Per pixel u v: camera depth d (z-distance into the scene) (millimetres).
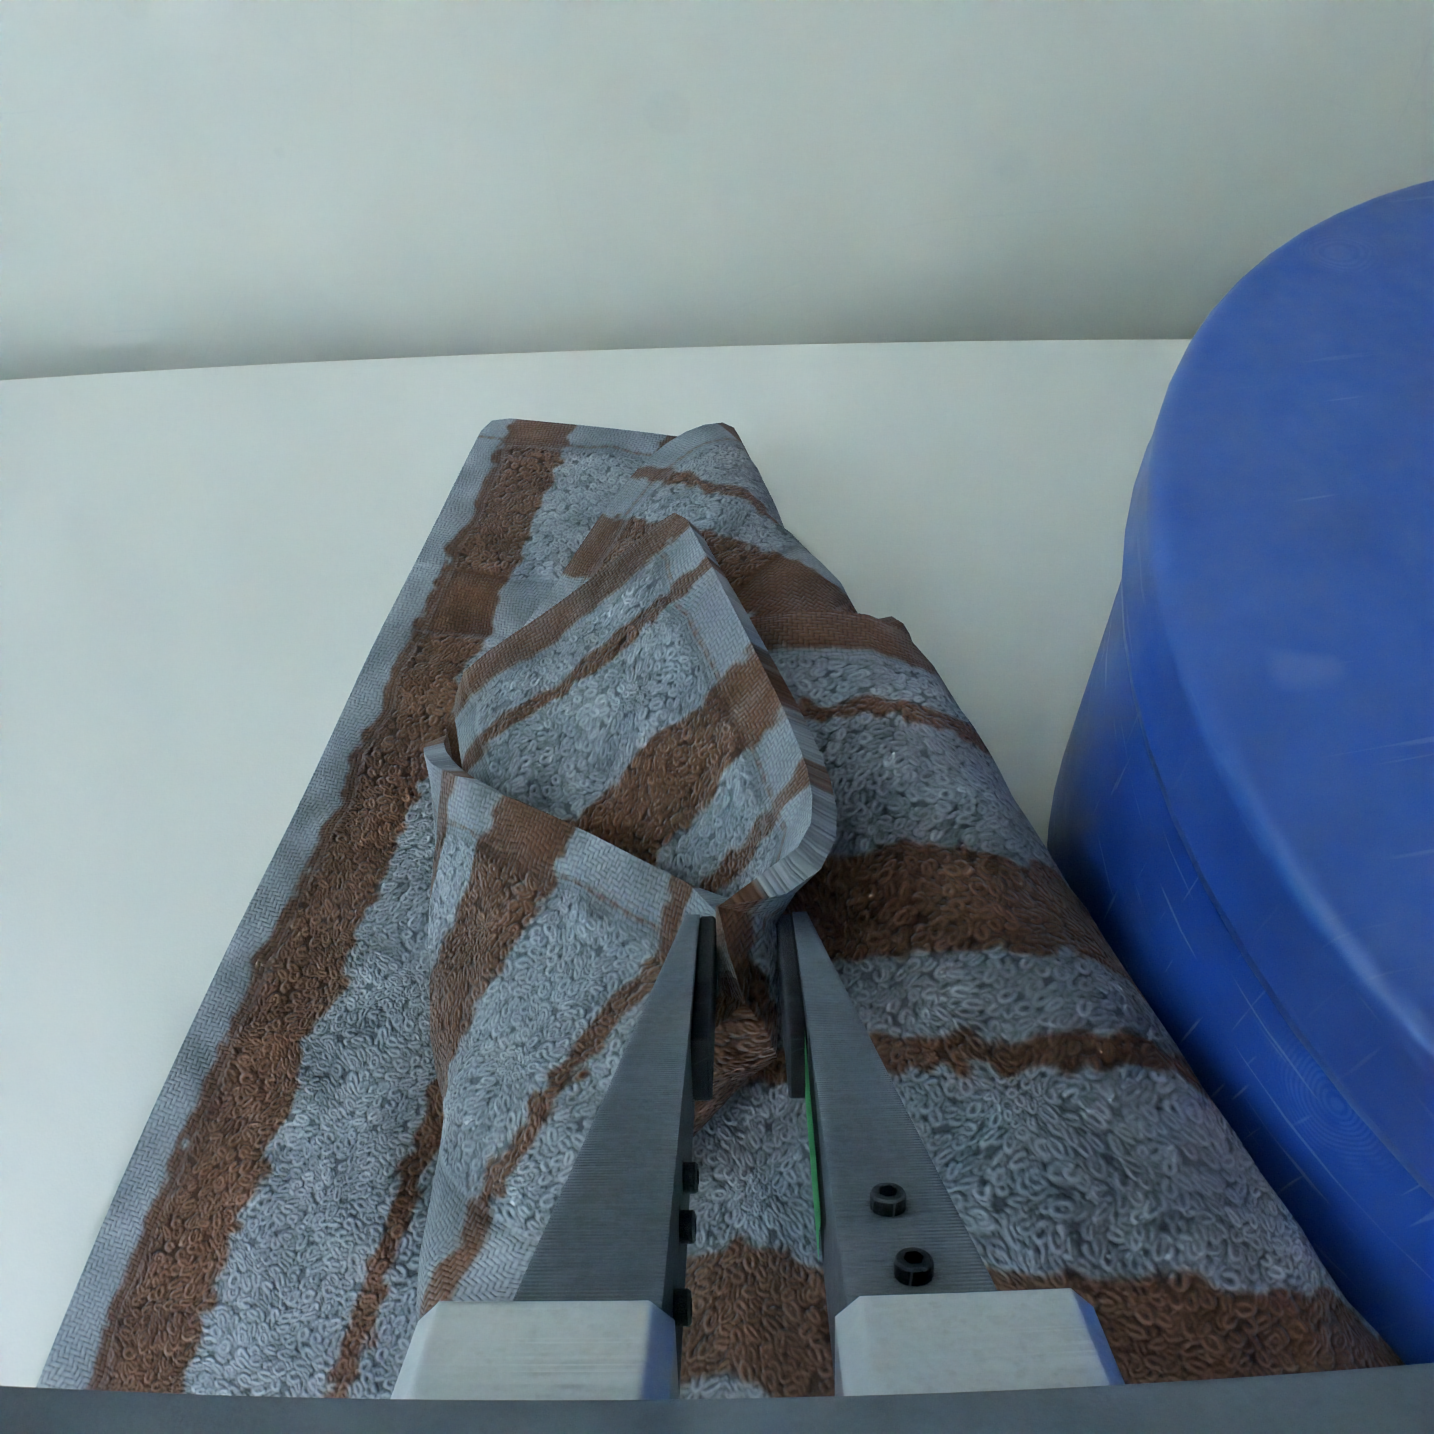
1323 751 111
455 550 251
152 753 228
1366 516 128
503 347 323
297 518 266
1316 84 252
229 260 301
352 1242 168
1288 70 250
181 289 309
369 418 285
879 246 293
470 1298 137
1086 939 143
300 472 275
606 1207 81
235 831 216
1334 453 134
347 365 299
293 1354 159
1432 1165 99
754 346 293
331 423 285
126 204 287
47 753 230
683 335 318
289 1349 159
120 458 283
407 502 266
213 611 250
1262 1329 112
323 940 198
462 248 297
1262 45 245
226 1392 156
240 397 294
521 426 274
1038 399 275
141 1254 168
